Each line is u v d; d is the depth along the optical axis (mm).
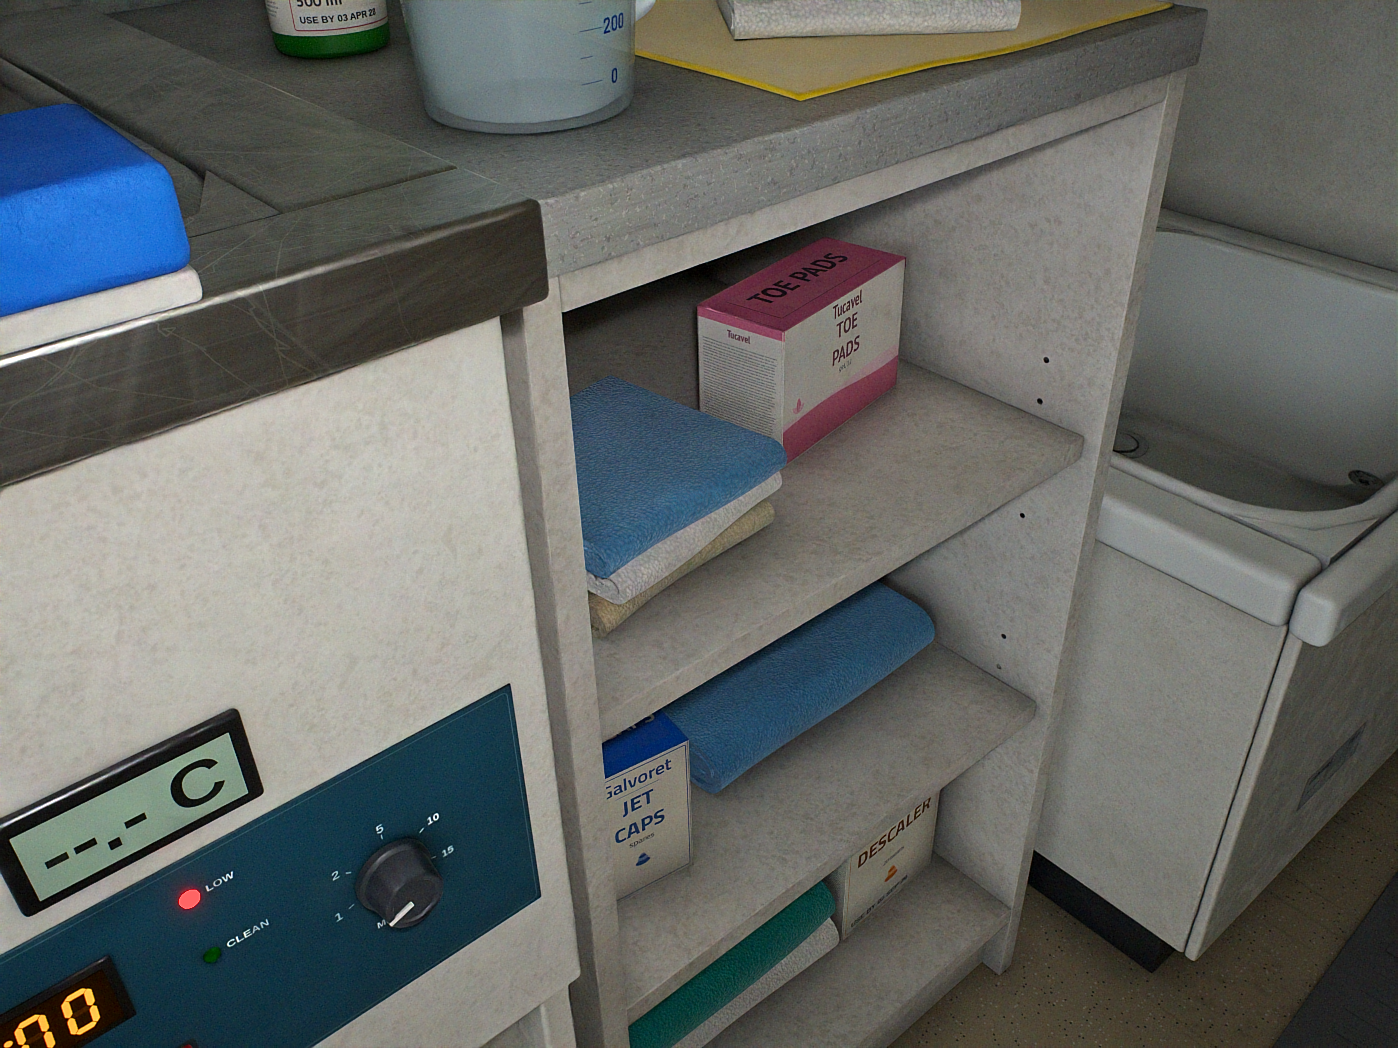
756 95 549
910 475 796
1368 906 1213
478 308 325
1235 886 1048
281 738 357
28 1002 335
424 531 360
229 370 286
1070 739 1079
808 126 510
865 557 721
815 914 1014
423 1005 454
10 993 332
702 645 658
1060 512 876
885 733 945
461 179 338
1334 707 1011
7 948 326
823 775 910
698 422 736
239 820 360
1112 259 763
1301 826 1123
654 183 468
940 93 555
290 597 339
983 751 941
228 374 286
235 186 341
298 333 294
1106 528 936
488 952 467
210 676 332
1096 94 638
